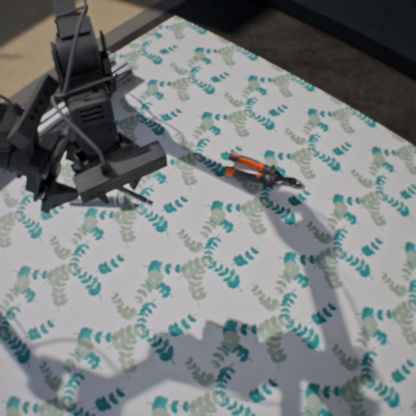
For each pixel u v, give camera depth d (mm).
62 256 1019
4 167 716
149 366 883
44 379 861
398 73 2758
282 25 3011
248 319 939
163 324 933
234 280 989
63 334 917
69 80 651
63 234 1051
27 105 637
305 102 1296
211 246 1035
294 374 873
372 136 1226
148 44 1446
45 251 1025
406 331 916
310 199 1107
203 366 884
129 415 827
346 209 1091
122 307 953
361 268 1003
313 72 2732
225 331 925
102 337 915
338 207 1094
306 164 1168
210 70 1370
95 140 621
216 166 1162
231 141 1209
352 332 919
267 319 939
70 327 926
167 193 1116
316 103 1294
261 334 921
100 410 831
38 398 838
